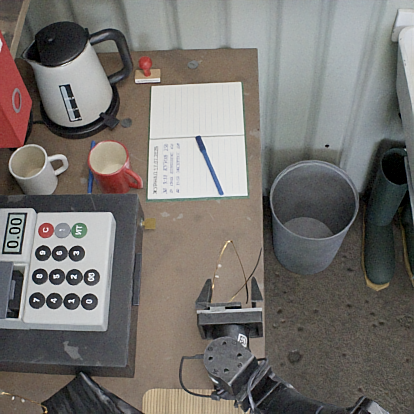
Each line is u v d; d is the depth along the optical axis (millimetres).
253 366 877
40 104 1391
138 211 1191
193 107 1380
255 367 888
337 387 1823
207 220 1262
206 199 1282
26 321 1040
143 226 1250
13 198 1202
